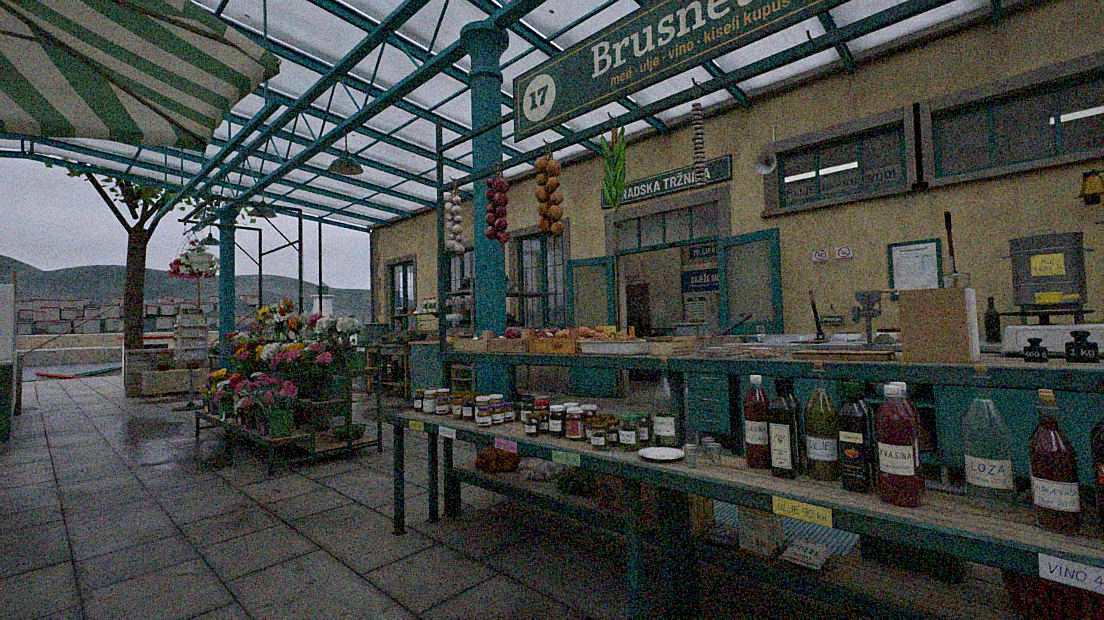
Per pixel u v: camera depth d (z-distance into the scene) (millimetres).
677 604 1699
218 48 1905
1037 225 4208
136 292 11485
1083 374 1091
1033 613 1293
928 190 4705
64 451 4800
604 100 2002
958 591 1441
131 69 2134
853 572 1553
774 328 5374
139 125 2531
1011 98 4393
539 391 8135
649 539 1888
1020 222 4277
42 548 2566
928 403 3213
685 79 5575
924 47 4753
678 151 6525
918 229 4751
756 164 5511
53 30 1994
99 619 1894
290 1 4558
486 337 2628
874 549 1625
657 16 1837
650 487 1971
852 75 5156
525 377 8457
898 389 1167
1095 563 872
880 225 4960
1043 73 4189
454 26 4805
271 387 3768
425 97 6134
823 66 5254
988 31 4447
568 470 2470
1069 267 2966
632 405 6448
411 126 6923
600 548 2325
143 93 2326
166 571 2251
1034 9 4255
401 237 11485
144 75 2158
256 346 4885
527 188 8537
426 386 7019
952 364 1279
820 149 5428
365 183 9130
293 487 3401
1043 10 4219
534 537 2465
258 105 6499
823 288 5302
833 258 5241
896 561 1585
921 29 4691
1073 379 1101
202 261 6180
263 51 1828
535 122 2280
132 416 6828
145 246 11635
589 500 2233
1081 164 4048
